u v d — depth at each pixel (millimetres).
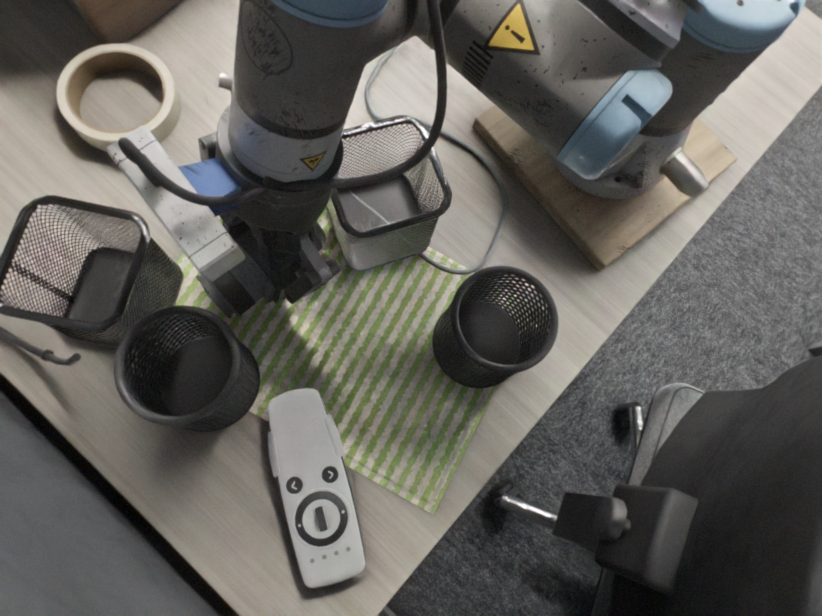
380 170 538
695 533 514
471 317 528
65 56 556
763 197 1491
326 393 504
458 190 569
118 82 555
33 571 321
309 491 465
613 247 556
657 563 538
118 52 537
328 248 537
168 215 328
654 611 594
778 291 1430
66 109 518
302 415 477
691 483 625
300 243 404
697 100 448
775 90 642
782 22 382
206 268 325
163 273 470
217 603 493
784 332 1404
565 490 1253
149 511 468
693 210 594
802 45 661
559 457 1269
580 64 283
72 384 485
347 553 458
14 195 518
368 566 477
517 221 568
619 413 1308
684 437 692
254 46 271
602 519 598
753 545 404
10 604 284
